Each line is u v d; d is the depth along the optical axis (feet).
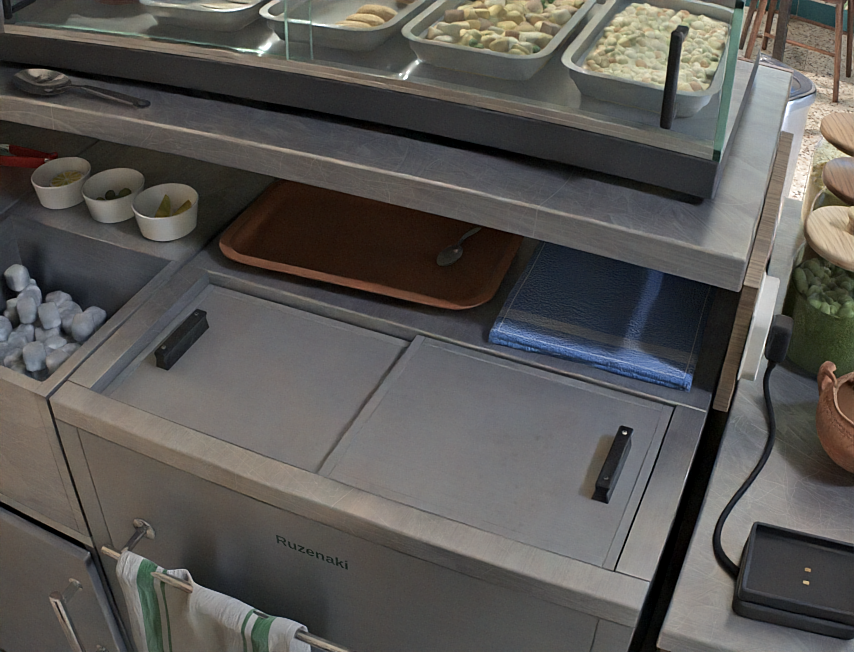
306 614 3.534
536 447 3.322
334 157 3.544
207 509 3.399
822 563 2.863
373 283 3.997
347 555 3.199
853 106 12.374
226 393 3.584
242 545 3.438
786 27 10.644
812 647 2.701
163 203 4.337
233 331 3.865
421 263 4.109
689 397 3.491
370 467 3.247
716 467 3.308
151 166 4.782
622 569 2.890
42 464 3.765
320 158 3.552
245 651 3.461
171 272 4.069
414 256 4.148
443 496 3.150
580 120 3.312
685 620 2.809
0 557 4.382
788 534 2.934
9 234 4.479
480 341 3.732
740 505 3.167
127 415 3.394
